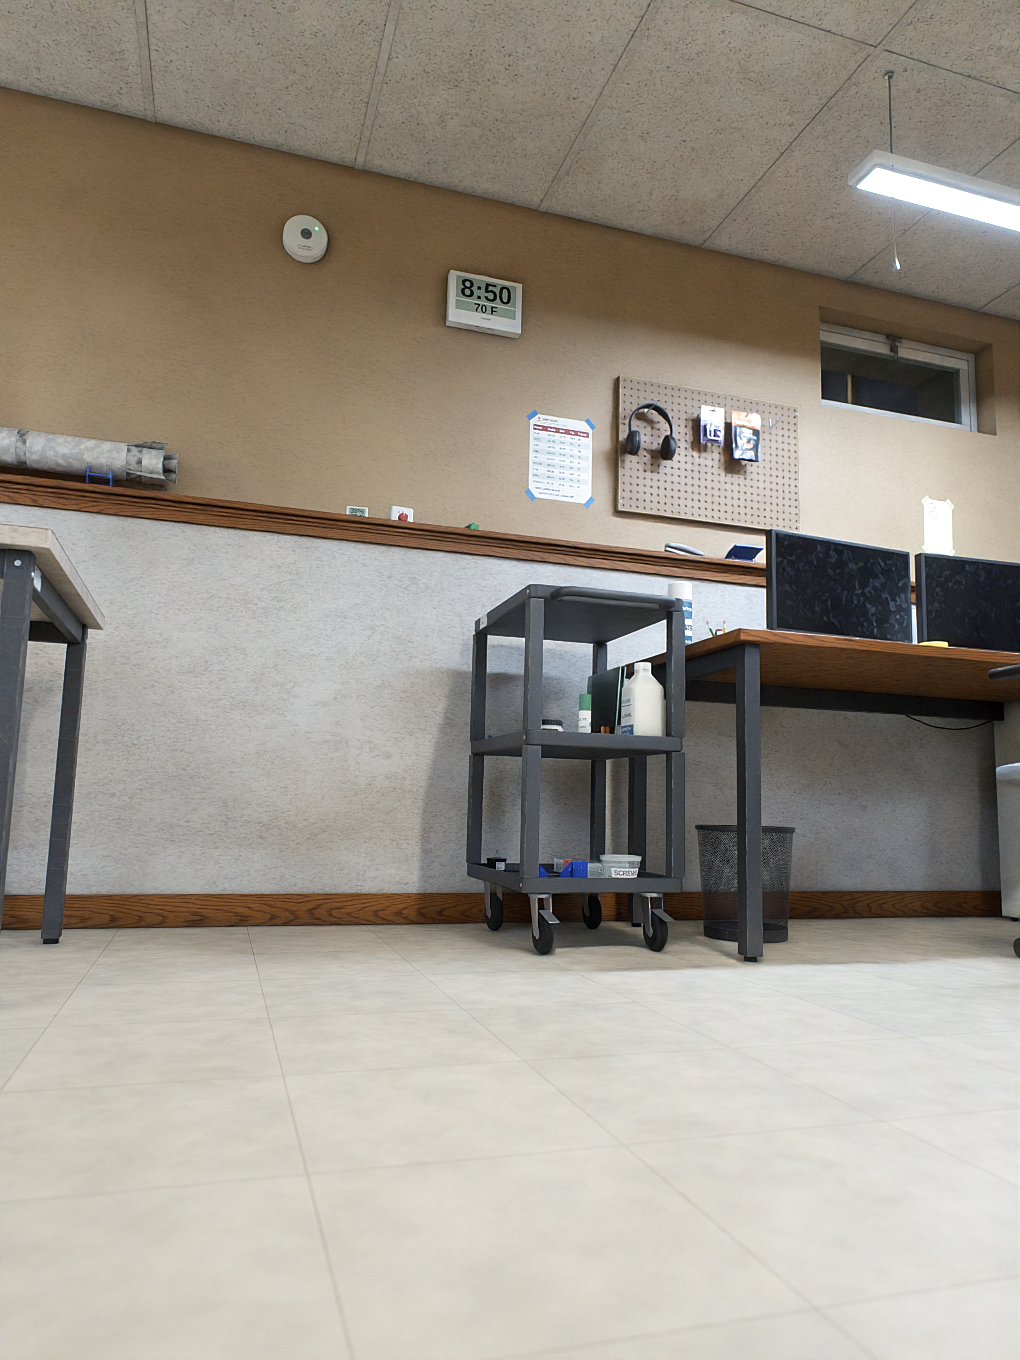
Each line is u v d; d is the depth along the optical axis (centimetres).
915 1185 81.9
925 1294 63.3
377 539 259.7
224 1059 115.9
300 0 228.2
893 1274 65.9
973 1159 88.5
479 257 297.3
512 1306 60.4
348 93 257.8
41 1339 55.4
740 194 295.7
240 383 269.1
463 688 263.2
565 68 247.1
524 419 295.4
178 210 269.5
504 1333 57.3
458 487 285.9
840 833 295.7
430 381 287.2
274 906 239.7
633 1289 62.9
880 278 340.0
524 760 207.8
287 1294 61.2
